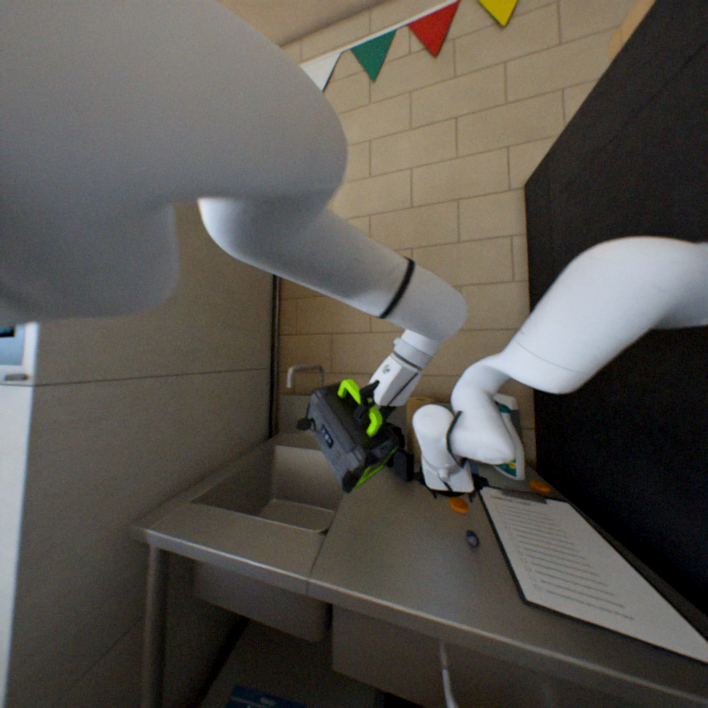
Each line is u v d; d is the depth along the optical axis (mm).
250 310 906
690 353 353
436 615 296
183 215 628
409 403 762
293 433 994
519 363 243
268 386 1024
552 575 347
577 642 268
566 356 208
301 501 825
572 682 251
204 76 69
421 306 230
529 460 767
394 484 602
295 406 999
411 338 375
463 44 911
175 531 436
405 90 967
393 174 960
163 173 65
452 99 910
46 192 52
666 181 383
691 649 259
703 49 336
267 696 574
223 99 73
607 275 173
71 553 411
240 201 125
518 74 848
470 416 331
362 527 449
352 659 329
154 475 549
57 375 396
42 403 379
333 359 985
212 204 137
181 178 69
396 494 558
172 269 128
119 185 60
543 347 220
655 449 403
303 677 641
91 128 52
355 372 954
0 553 365
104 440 457
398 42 989
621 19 769
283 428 1009
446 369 856
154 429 550
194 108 67
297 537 423
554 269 663
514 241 818
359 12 1050
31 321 113
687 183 355
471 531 418
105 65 53
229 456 789
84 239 67
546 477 708
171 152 64
